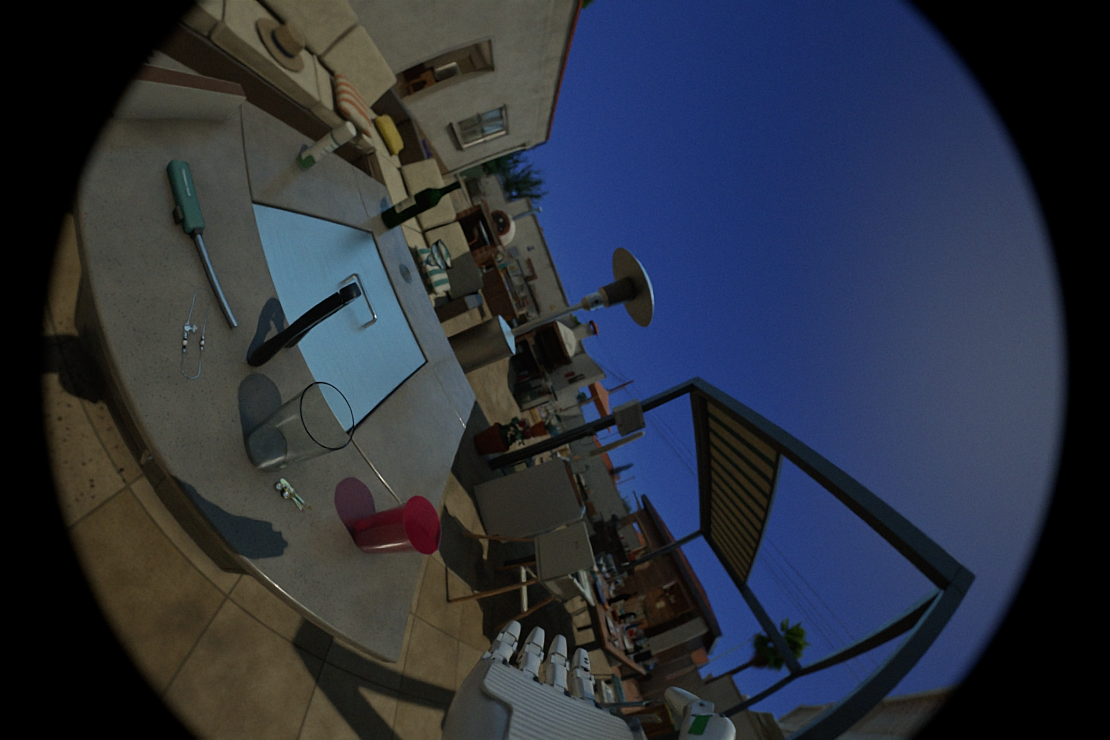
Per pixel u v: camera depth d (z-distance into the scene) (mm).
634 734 516
